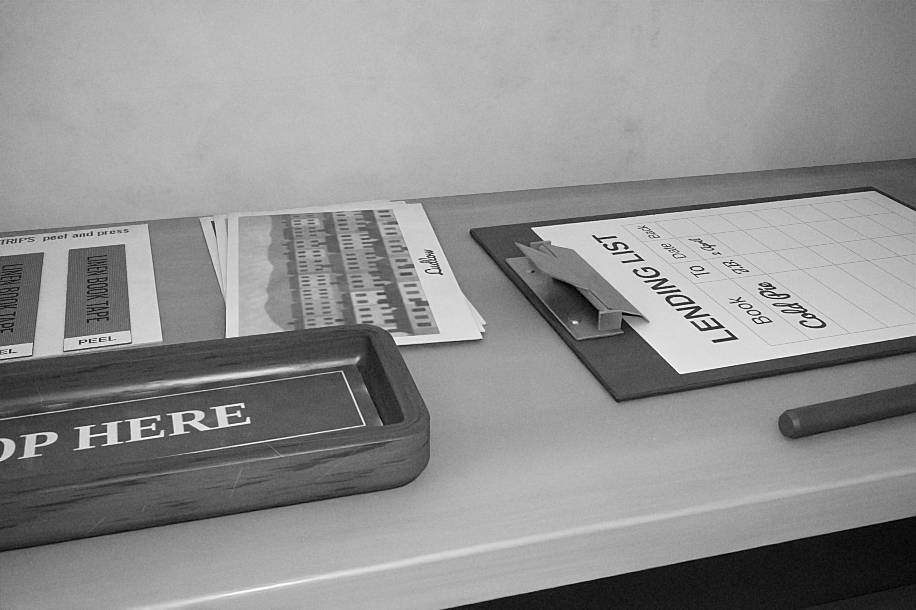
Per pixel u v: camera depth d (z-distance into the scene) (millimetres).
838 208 525
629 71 558
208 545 279
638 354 378
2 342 377
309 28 496
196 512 283
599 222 499
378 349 338
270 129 514
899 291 434
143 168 504
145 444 305
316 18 495
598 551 295
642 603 721
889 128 628
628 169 586
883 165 603
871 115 620
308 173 530
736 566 733
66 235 473
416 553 278
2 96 469
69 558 273
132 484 273
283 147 520
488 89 538
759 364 373
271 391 335
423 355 379
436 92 531
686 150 592
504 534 286
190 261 451
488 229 487
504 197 536
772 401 355
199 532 284
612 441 330
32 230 479
